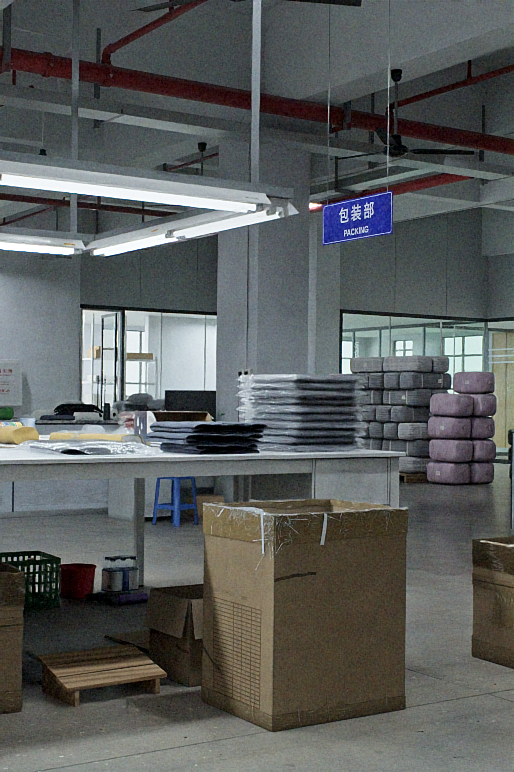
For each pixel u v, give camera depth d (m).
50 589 6.261
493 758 3.700
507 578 4.988
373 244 20.694
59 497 11.214
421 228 21.298
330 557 4.093
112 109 10.141
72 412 11.940
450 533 10.049
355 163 15.113
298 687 4.020
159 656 4.753
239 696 4.135
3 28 9.094
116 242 6.309
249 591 4.092
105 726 4.008
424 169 12.447
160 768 3.560
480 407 16.027
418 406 16.646
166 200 4.884
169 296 22.382
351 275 20.427
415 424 16.377
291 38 10.922
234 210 5.071
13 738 3.854
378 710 4.207
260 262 11.265
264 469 4.663
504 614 4.999
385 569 4.230
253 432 4.750
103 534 9.665
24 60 9.189
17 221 20.728
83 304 21.412
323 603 4.079
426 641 5.498
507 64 12.869
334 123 10.903
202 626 4.573
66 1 10.370
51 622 5.852
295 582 4.014
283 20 11.038
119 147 13.895
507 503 13.128
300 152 11.523
